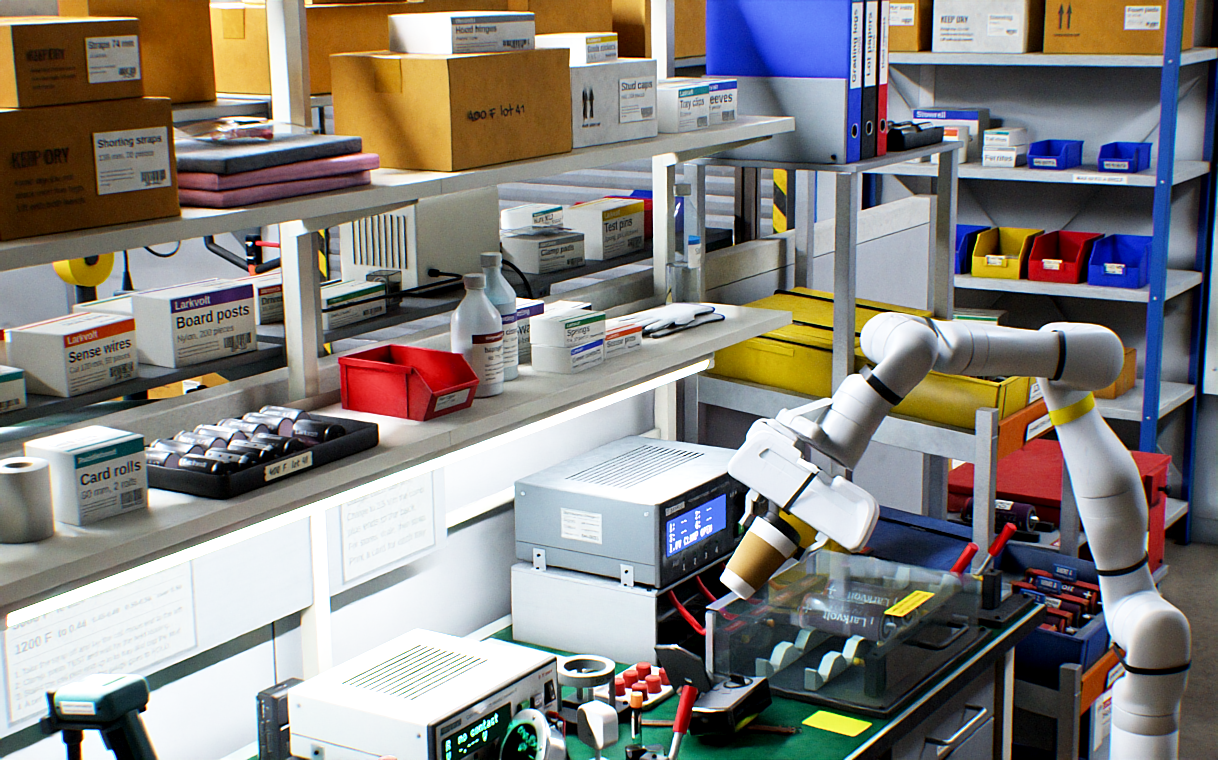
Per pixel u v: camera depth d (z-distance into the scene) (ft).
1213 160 19.486
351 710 8.039
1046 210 20.608
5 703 7.595
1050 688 11.100
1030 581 12.260
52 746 8.050
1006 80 20.554
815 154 11.233
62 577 6.699
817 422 8.087
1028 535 12.882
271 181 7.475
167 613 8.274
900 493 15.289
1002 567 12.648
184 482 7.516
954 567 10.127
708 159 11.575
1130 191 20.092
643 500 9.665
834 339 11.368
